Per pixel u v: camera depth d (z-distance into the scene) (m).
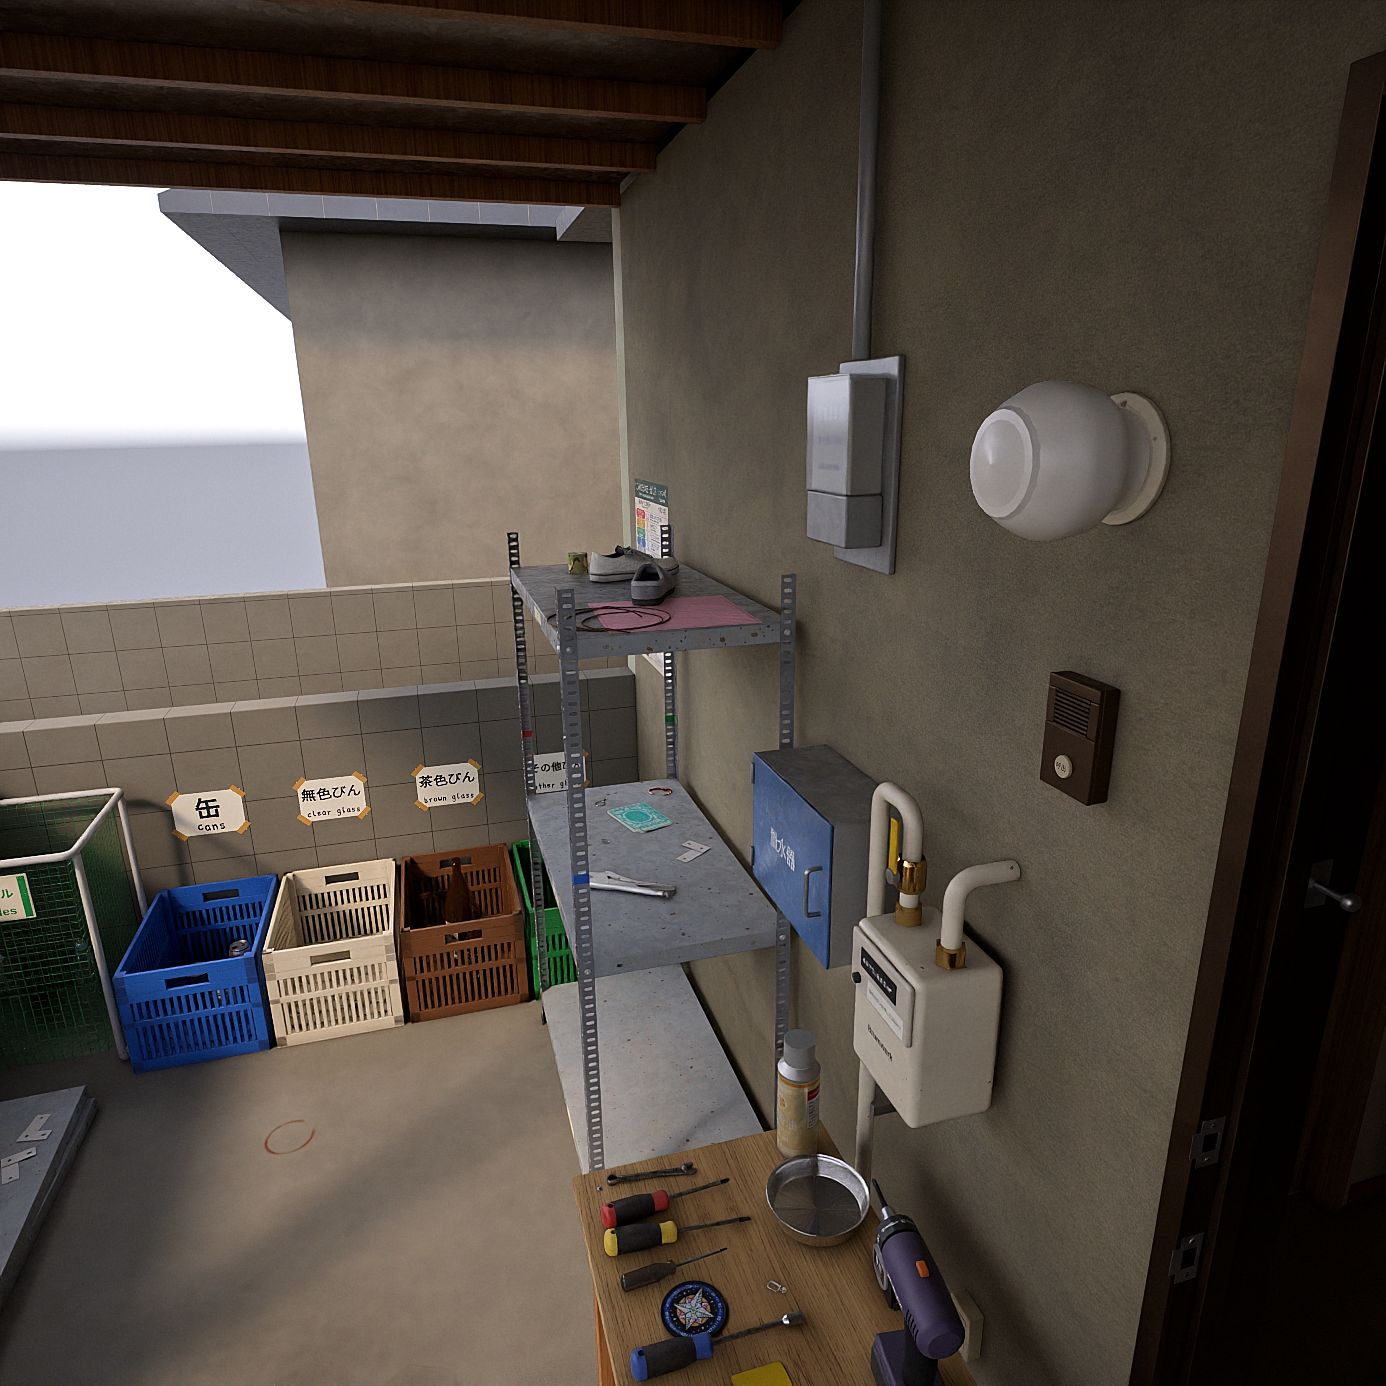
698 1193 1.439
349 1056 2.793
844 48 1.457
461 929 2.895
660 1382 1.159
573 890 1.844
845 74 1.462
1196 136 0.845
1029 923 1.210
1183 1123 0.964
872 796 1.537
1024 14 1.051
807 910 1.494
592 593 2.126
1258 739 0.830
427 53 1.861
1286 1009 0.933
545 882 3.559
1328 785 0.860
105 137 2.171
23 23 1.692
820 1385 1.152
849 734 1.686
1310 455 0.755
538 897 2.830
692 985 3.038
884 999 1.274
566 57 1.894
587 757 3.464
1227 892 0.880
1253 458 0.821
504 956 3.292
